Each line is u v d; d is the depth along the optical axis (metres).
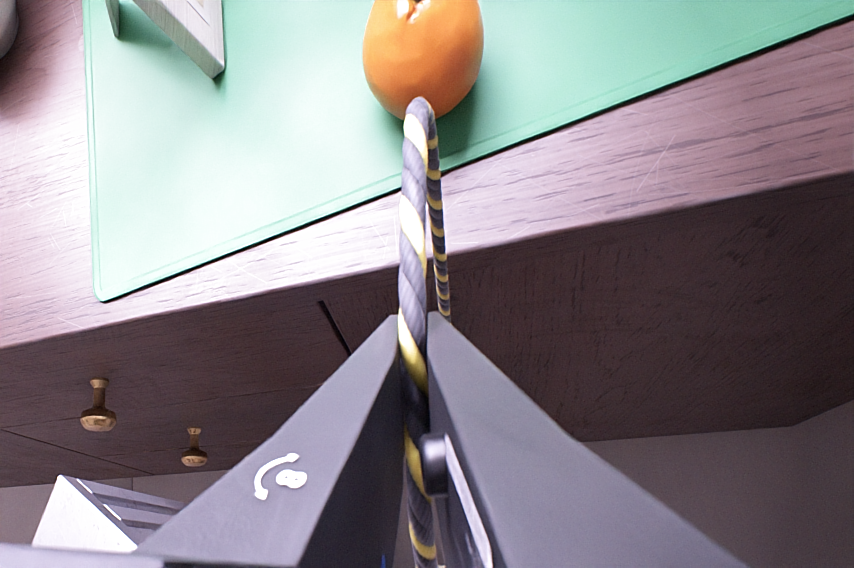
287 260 0.332
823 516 0.799
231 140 0.359
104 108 0.410
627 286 0.360
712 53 0.259
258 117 0.354
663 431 0.746
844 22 0.242
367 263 0.311
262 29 0.364
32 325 0.406
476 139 0.296
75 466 0.987
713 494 0.852
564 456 0.055
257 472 0.063
